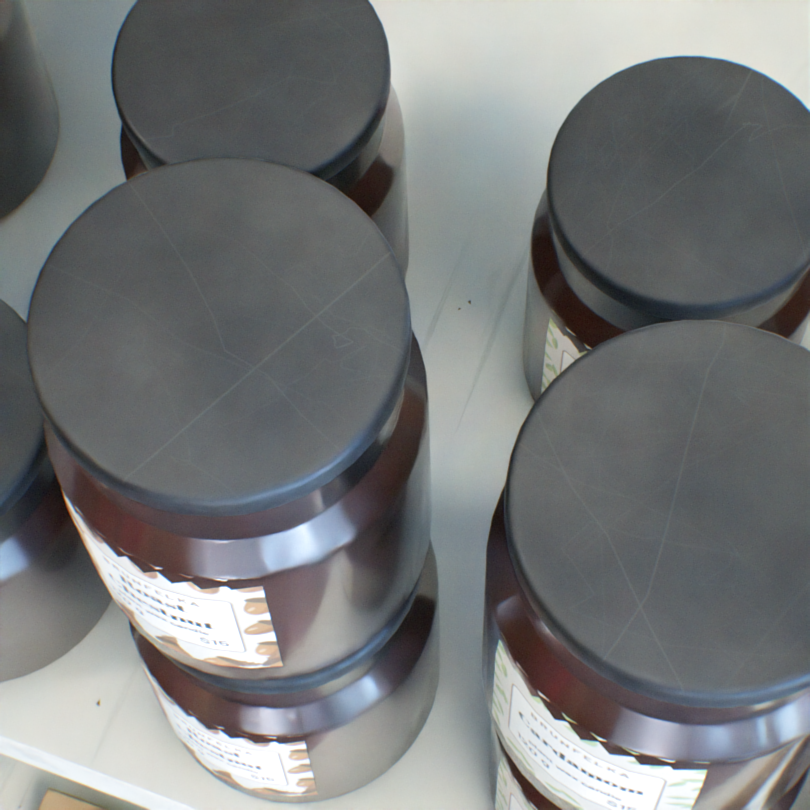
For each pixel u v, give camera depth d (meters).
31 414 0.417
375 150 0.461
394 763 0.475
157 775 0.478
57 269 0.329
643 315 0.435
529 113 0.547
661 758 0.325
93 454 0.316
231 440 0.317
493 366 0.518
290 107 0.444
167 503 0.315
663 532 0.309
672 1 0.559
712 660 0.301
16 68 0.500
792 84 0.548
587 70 0.551
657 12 0.558
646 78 0.445
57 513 0.436
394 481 0.343
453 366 0.518
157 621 0.371
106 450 0.316
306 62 0.449
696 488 0.312
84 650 0.490
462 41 0.556
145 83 0.447
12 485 0.411
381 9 0.560
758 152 0.437
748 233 0.430
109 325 0.325
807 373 0.319
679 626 0.303
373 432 0.319
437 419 0.512
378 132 0.458
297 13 0.454
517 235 0.532
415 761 0.478
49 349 0.323
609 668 0.302
